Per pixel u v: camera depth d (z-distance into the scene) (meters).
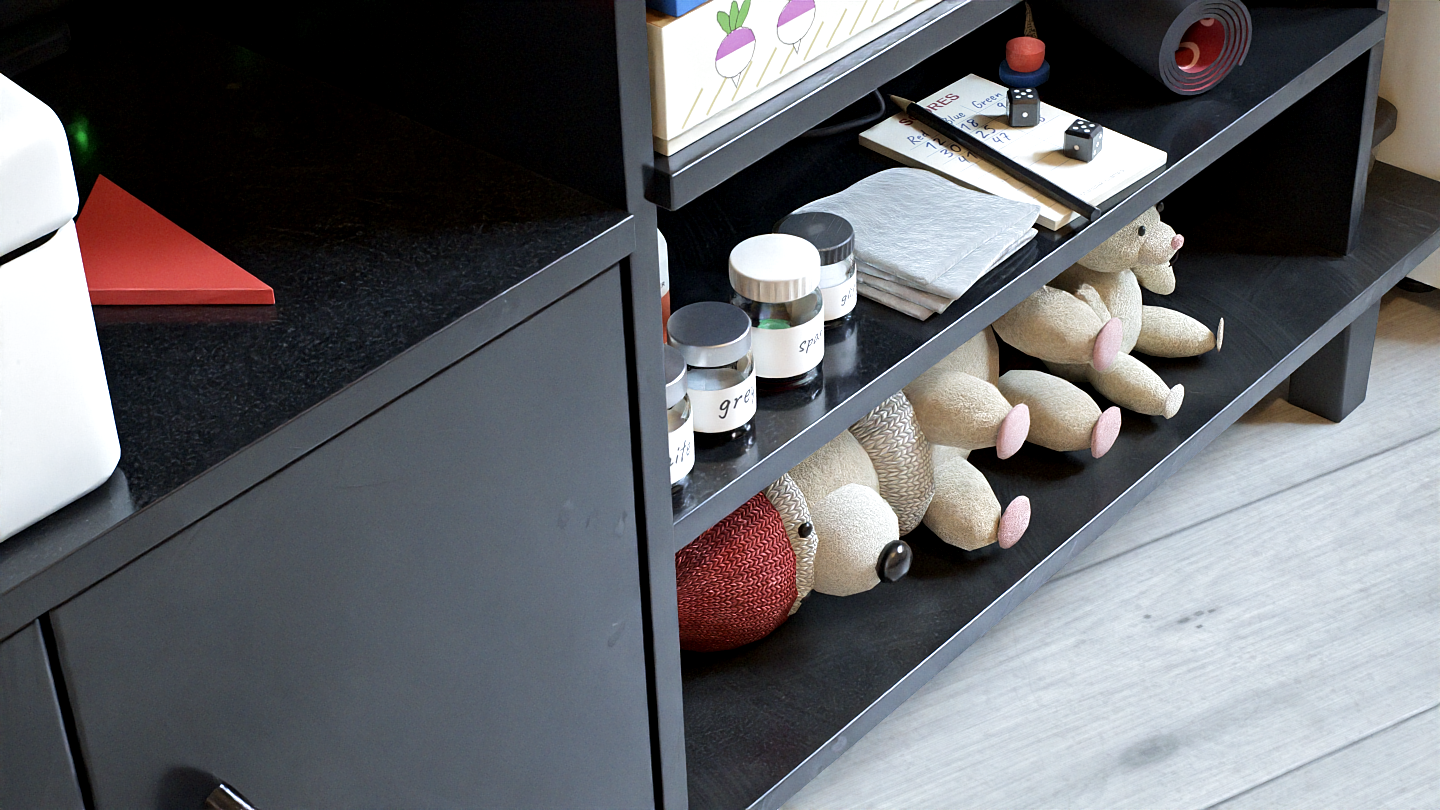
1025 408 1.265
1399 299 1.700
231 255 0.939
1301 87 1.389
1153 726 1.370
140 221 0.947
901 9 1.047
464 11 0.966
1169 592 1.460
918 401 1.272
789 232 1.180
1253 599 1.453
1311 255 1.543
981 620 1.282
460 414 0.927
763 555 1.211
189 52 1.073
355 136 1.009
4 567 0.792
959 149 1.316
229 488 0.841
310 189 0.976
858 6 1.017
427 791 0.995
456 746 0.999
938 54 1.415
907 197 1.256
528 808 1.052
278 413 0.855
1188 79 1.357
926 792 1.334
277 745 0.916
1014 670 1.410
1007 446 1.260
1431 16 1.578
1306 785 1.329
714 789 1.184
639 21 0.921
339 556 0.904
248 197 0.973
